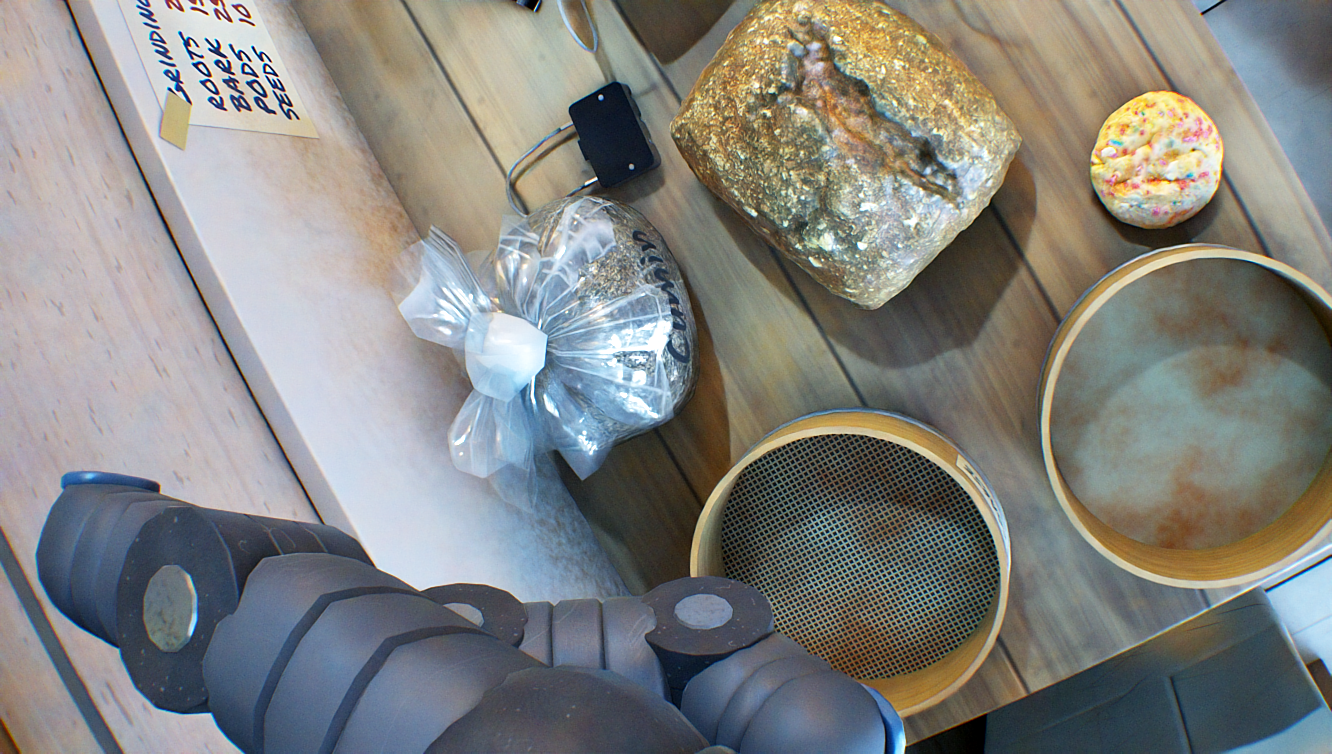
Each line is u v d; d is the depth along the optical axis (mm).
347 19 648
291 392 475
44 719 301
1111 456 531
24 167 412
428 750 83
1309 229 477
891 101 460
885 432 521
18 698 297
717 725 129
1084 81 506
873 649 596
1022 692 573
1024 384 545
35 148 423
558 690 85
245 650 94
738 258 588
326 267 550
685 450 619
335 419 493
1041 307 535
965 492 562
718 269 593
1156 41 489
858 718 122
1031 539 557
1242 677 749
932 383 562
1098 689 886
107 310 421
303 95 616
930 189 478
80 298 409
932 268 551
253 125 553
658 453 625
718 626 138
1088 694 889
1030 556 559
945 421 563
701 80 529
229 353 478
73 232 423
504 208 632
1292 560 458
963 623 575
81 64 475
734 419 605
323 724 88
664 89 585
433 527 515
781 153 485
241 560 100
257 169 537
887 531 581
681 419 617
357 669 89
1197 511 518
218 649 96
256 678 92
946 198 482
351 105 658
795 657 132
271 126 568
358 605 96
